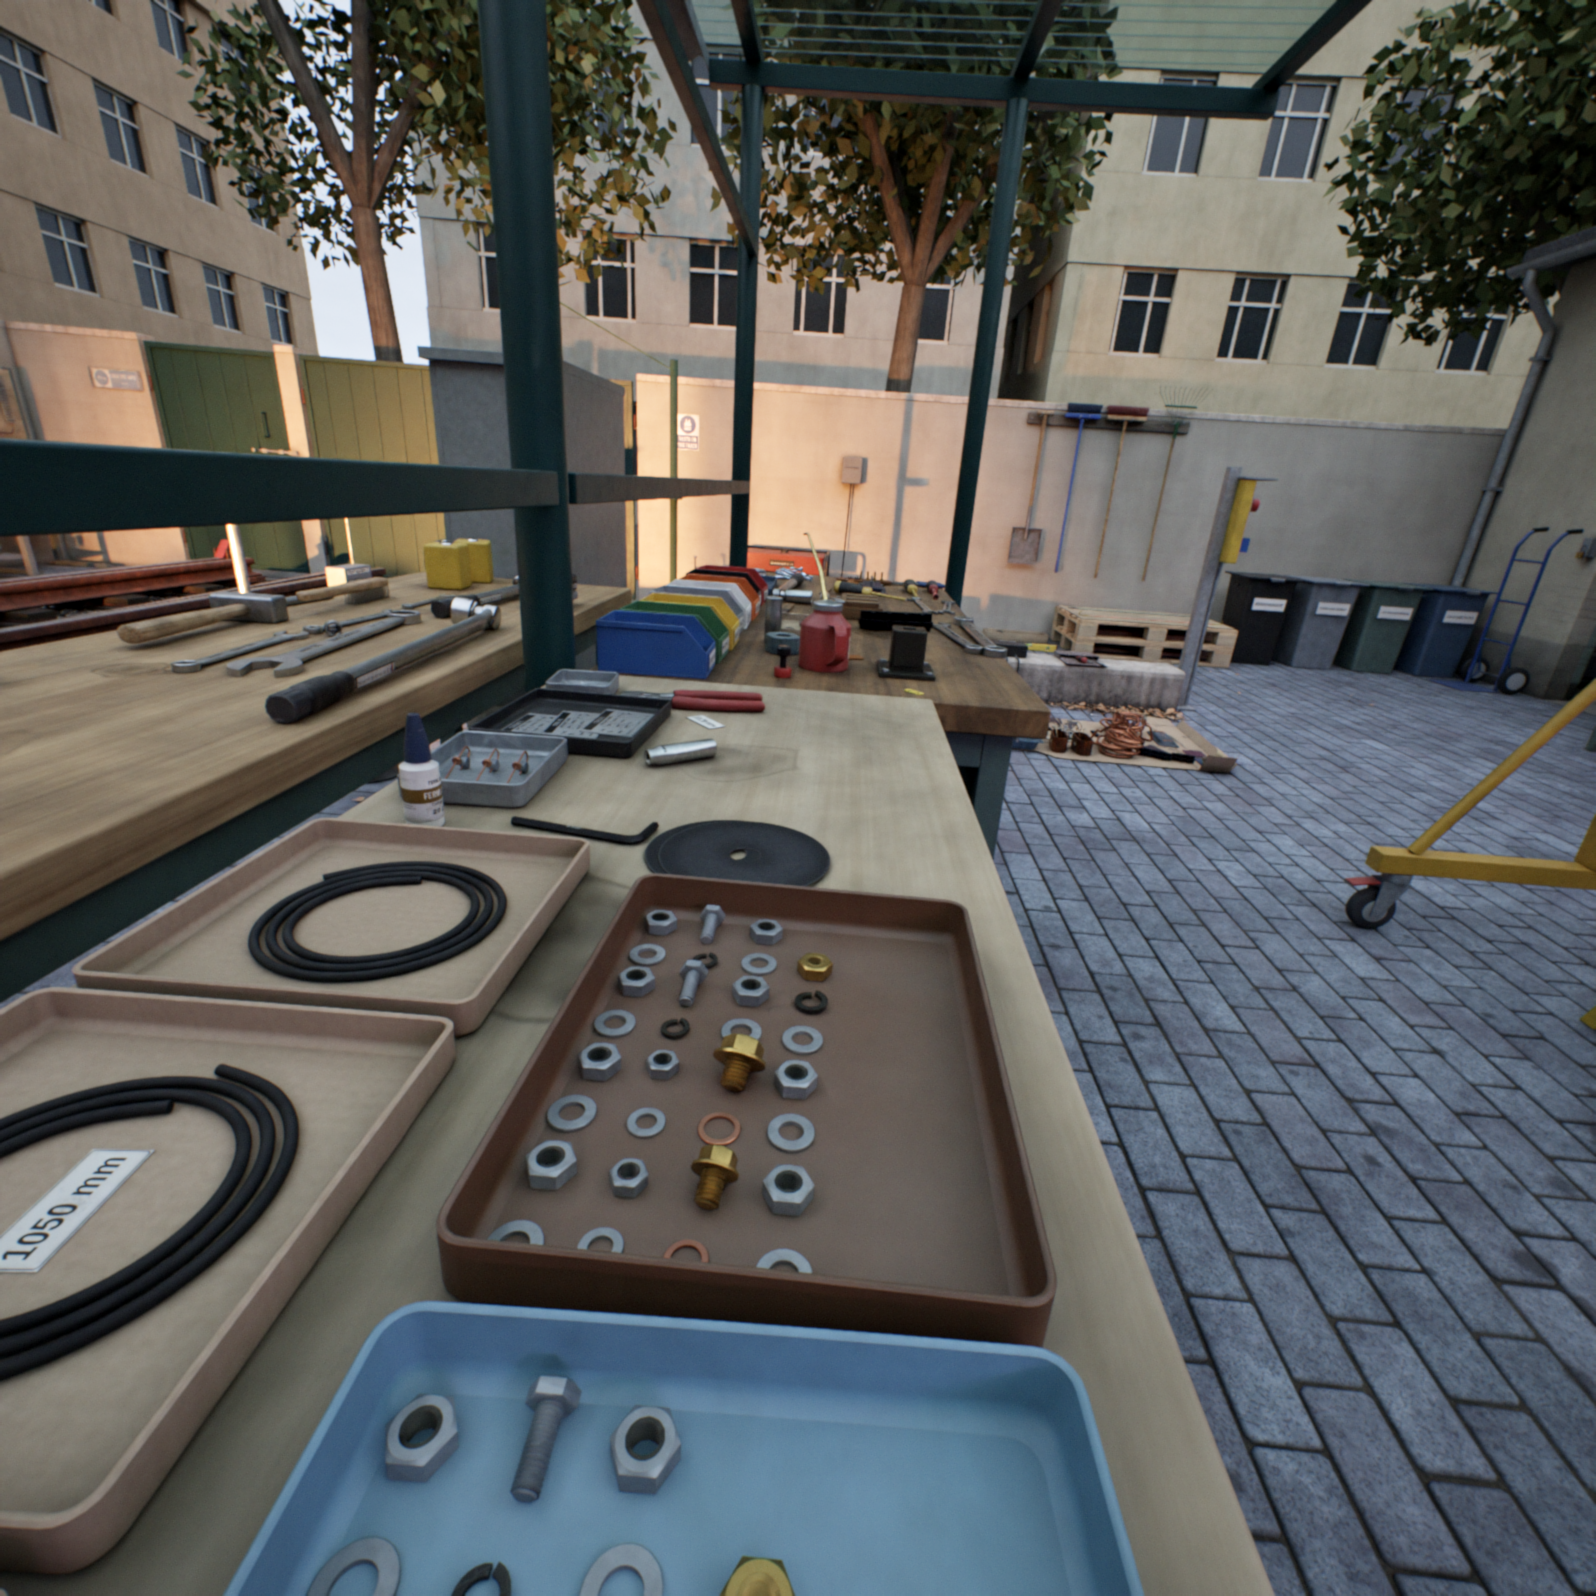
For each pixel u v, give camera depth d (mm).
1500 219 8514
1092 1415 220
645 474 6843
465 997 411
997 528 6861
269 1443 228
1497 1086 1795
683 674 1191
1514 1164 1575
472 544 1915
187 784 701
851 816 681
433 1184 310
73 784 685
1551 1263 1369
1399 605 6330
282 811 854
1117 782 3549
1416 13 8334
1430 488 6605
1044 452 6636
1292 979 2136
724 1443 231
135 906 684
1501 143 7894
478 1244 255
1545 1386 1175
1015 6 6255
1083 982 2050
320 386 6744
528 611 1081
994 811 1249
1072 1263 296
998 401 6515
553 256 955
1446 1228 1419
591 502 1154
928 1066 385
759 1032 397
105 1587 199
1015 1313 249
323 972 415
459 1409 235
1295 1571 949
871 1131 344
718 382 6562
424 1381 240
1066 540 6870
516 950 431
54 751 752
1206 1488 233
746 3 2209
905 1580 206
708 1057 381
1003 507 6800
